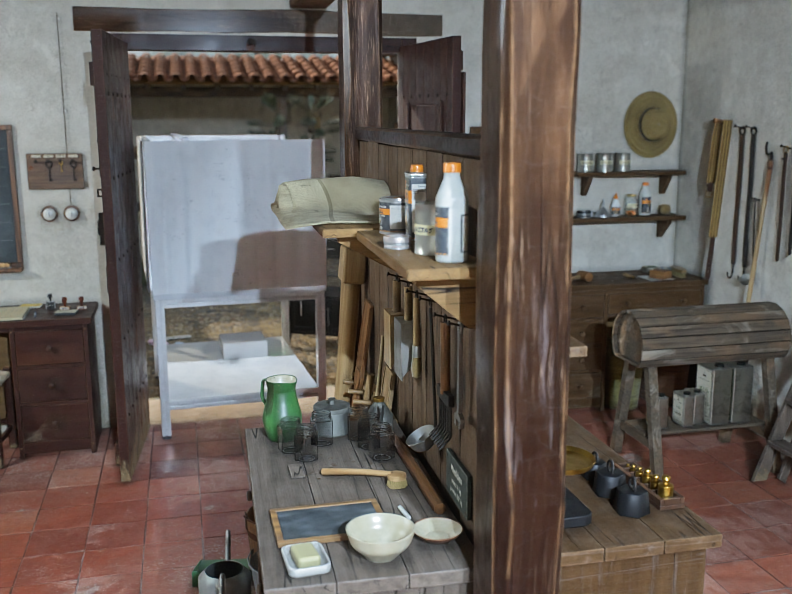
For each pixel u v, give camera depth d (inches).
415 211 83.20
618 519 89.61
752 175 206.74
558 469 72.64
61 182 202.39
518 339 69.69
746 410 191.10
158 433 212.01
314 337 303.17
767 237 203.22
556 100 66.84
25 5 194.70
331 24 210.13
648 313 182.21
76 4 196.99
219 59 523.33
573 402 224.99
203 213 200.17
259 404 233.00
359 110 141.93
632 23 227.50
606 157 227.62
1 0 193.44
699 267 230.80
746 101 208.31
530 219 68.00
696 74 227.76
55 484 182.82
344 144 143.28
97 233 207.04
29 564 150.19
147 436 210.01
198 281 202.46
